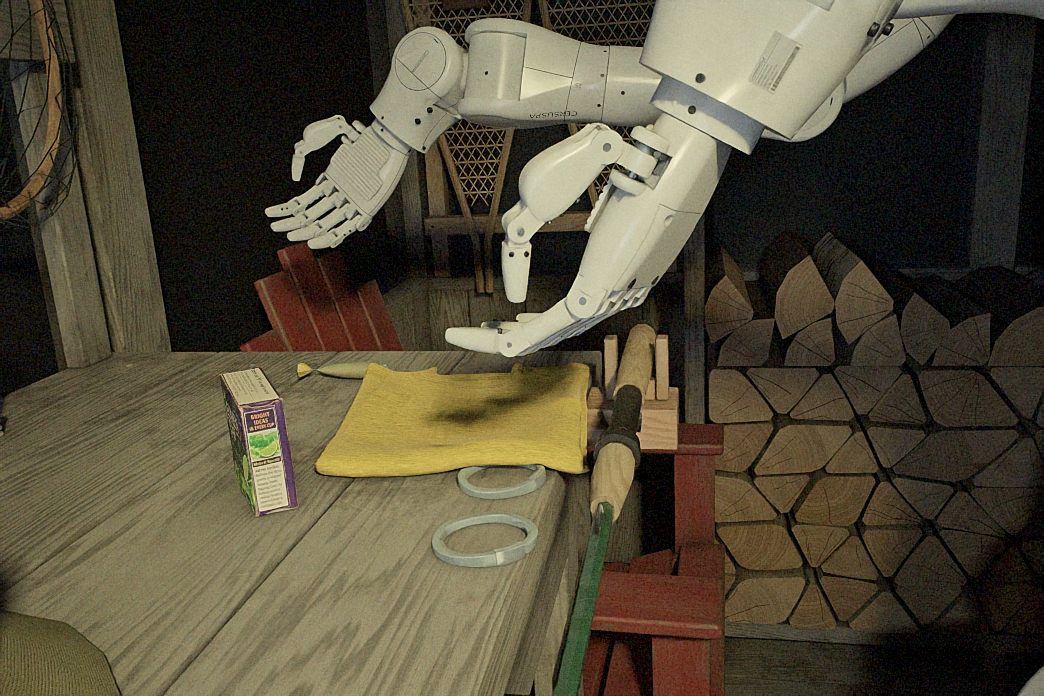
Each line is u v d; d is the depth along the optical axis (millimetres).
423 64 906
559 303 422
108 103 980
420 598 439
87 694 360
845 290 1595
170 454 653
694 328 1674
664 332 2076
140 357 938
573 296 414
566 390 694
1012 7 424
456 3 1882
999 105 1817
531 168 384
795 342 1636
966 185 1930
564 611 851
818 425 1674
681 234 437
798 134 879
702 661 1082
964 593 1716
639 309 2071
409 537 503
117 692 373
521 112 894
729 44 378
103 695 365
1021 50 1783
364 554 487
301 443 660
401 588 450
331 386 798
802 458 1697
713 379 1684
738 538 1777
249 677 384
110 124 983
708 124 393
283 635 414
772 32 371
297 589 454
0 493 599
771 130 414
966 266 1922
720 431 1571
